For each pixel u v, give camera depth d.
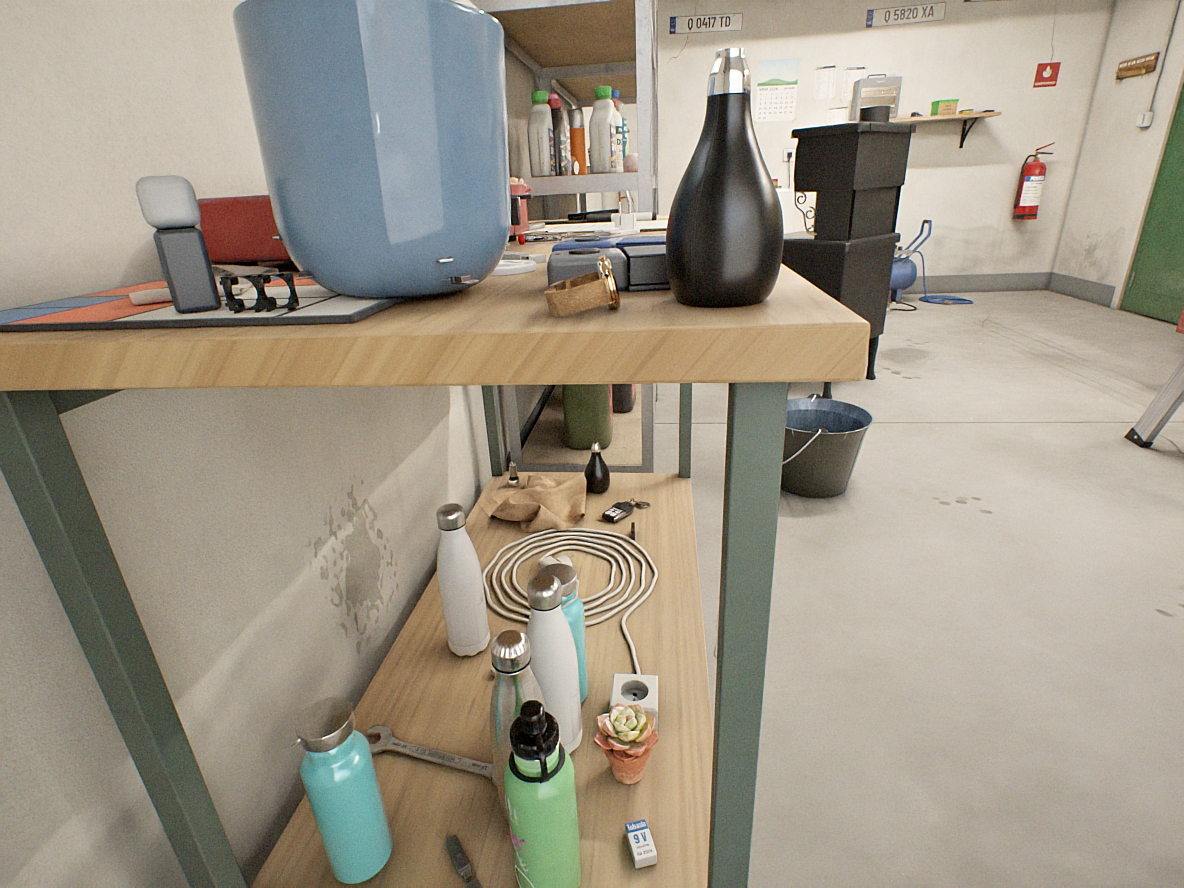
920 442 2.247
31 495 0.433
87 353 0.349
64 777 0.516
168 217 0.366
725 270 0.326
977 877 0.861
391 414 1.134
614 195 4.937
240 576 0.730
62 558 0.453
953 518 1.748
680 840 0.712
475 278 0.414
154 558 0.606
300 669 0.850
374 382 0.334
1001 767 1.017
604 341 0.310
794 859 0.896
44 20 0.498
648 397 1.806
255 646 0.757
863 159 2.372
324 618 0.911
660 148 4.766
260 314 0.370
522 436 2.172
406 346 0.324
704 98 4.601
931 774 1.012
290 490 0.827
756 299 0.340
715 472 2.099
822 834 0.928
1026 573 1.496
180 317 0.375
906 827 0.932
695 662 0.974
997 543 1.621
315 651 0.887
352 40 0.319
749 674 0.418
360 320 0.361
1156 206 3.777
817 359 0.301
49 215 0.503
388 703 0.927
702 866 0.684
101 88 0.549
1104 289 4.190
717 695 0.444
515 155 2.079
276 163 0.358
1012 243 4.726
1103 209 4.205
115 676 0.495
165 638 0.620
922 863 0.882
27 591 0.485
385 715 0.905
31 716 0.489
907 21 4.273
